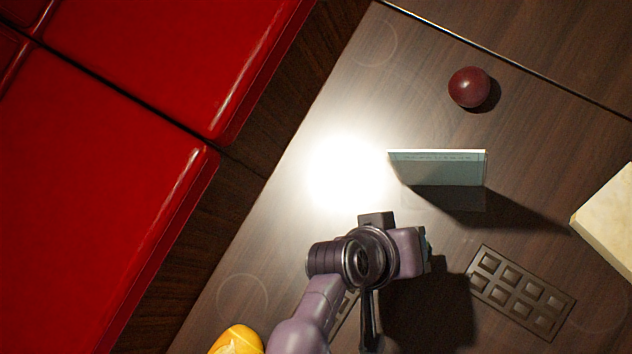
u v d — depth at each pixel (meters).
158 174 1.394
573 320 0.864
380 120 0.966
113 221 1.396
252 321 0.953
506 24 0.952
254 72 1.405
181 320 1.953
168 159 1.396
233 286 0.968
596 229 0.836
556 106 0.917
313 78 1.926
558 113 0.915
